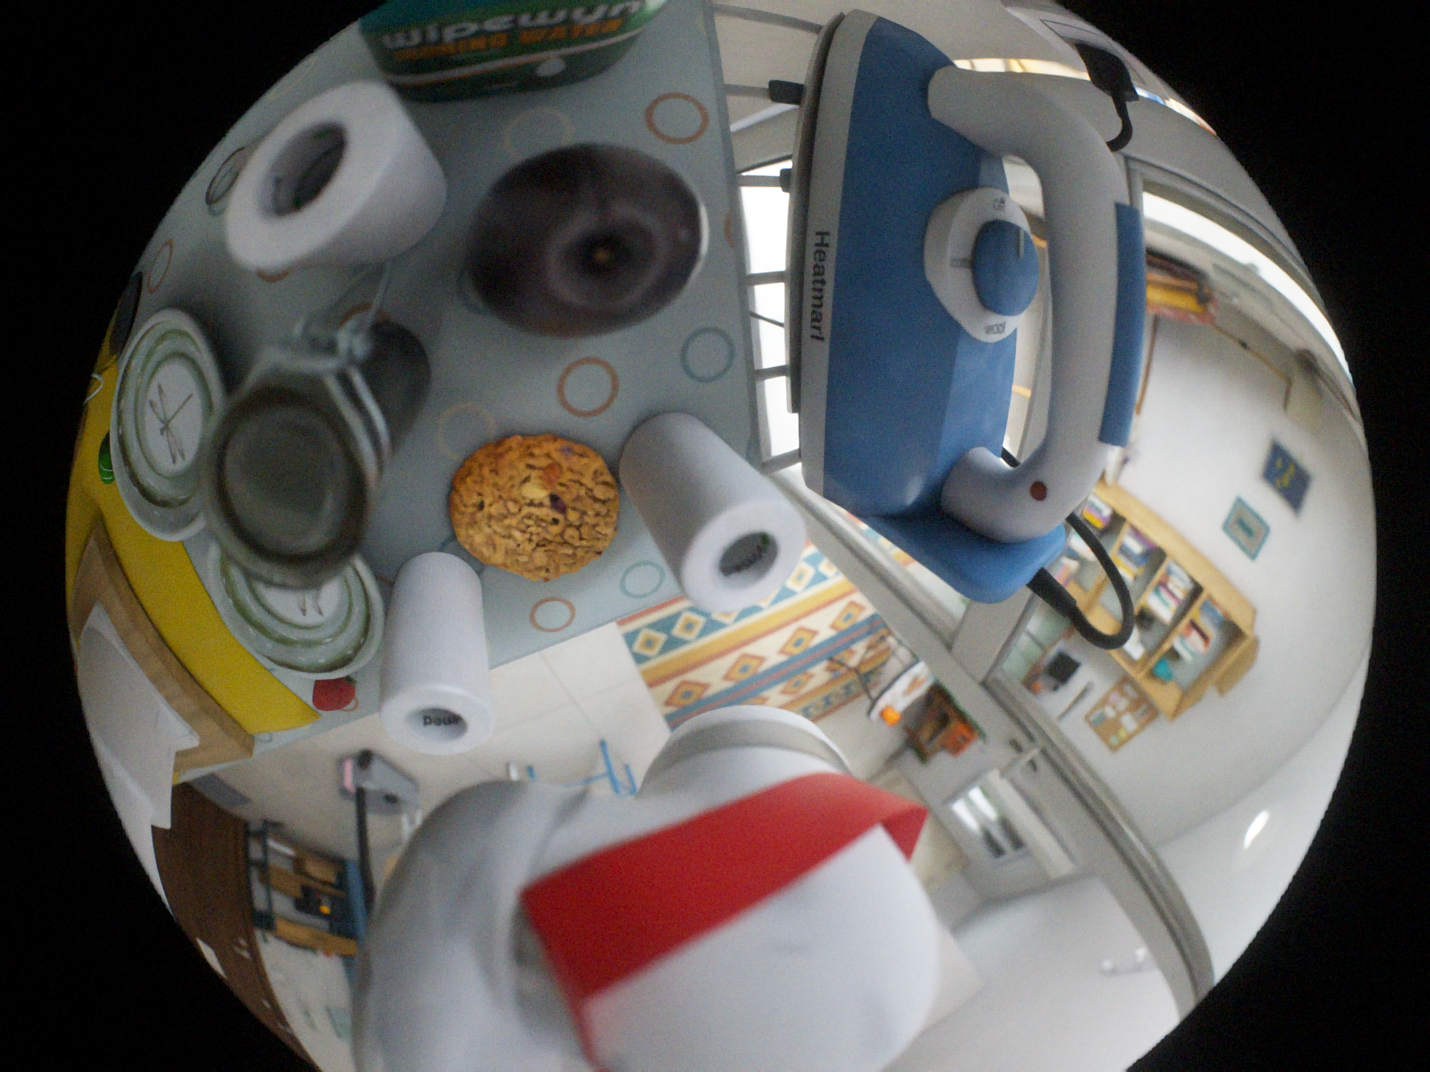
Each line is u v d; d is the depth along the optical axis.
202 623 0.101
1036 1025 0.755
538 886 0.054
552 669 1.456
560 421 0.158
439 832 0.062
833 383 0.175
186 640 0.095
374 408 0.067
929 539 0.180
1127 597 0.141
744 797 0.085
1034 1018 0.842
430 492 0.147
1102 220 0.059
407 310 0.103
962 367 0.142
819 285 0.154
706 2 0.054
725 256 0.142
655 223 0.076
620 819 0.075
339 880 1.549
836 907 0.052
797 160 0.125
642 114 0.091
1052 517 0.139
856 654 2.424
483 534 0.160
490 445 0.146
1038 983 1.211
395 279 0.094
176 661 0.089
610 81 0.076
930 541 0.179
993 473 0.165
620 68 0.073
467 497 0.148
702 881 0.057
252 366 0.076
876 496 0.191
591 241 0.078
